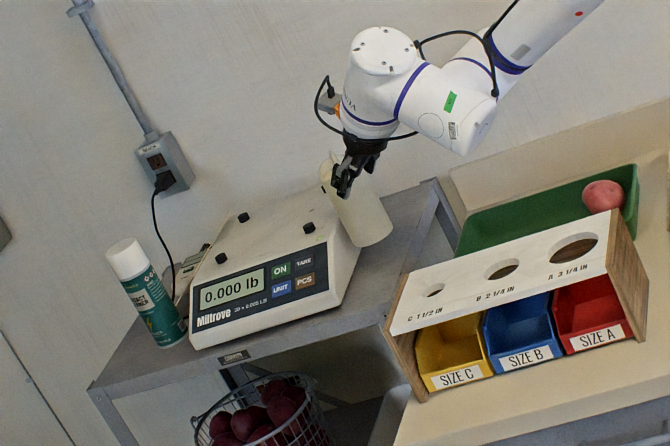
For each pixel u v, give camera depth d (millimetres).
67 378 3101
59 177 2845
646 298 2026
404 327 2021
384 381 2896
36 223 2915
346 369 2904
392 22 2512
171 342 2498
